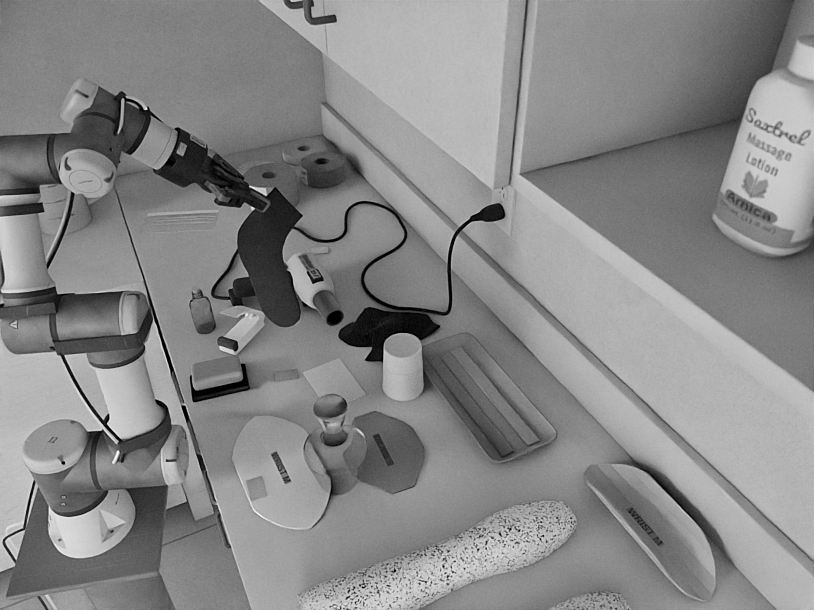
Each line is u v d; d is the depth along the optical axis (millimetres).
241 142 1965
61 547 1053
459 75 620
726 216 519
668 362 970
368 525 990
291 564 942
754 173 485
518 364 1256
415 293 1430
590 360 1117
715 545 960
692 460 954
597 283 1069
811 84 439
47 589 1022
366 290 1429
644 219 551
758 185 485
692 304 464
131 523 1105
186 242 1593
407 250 1559
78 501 1013
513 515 949
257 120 1950
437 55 646
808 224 484
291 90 1945
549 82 571
